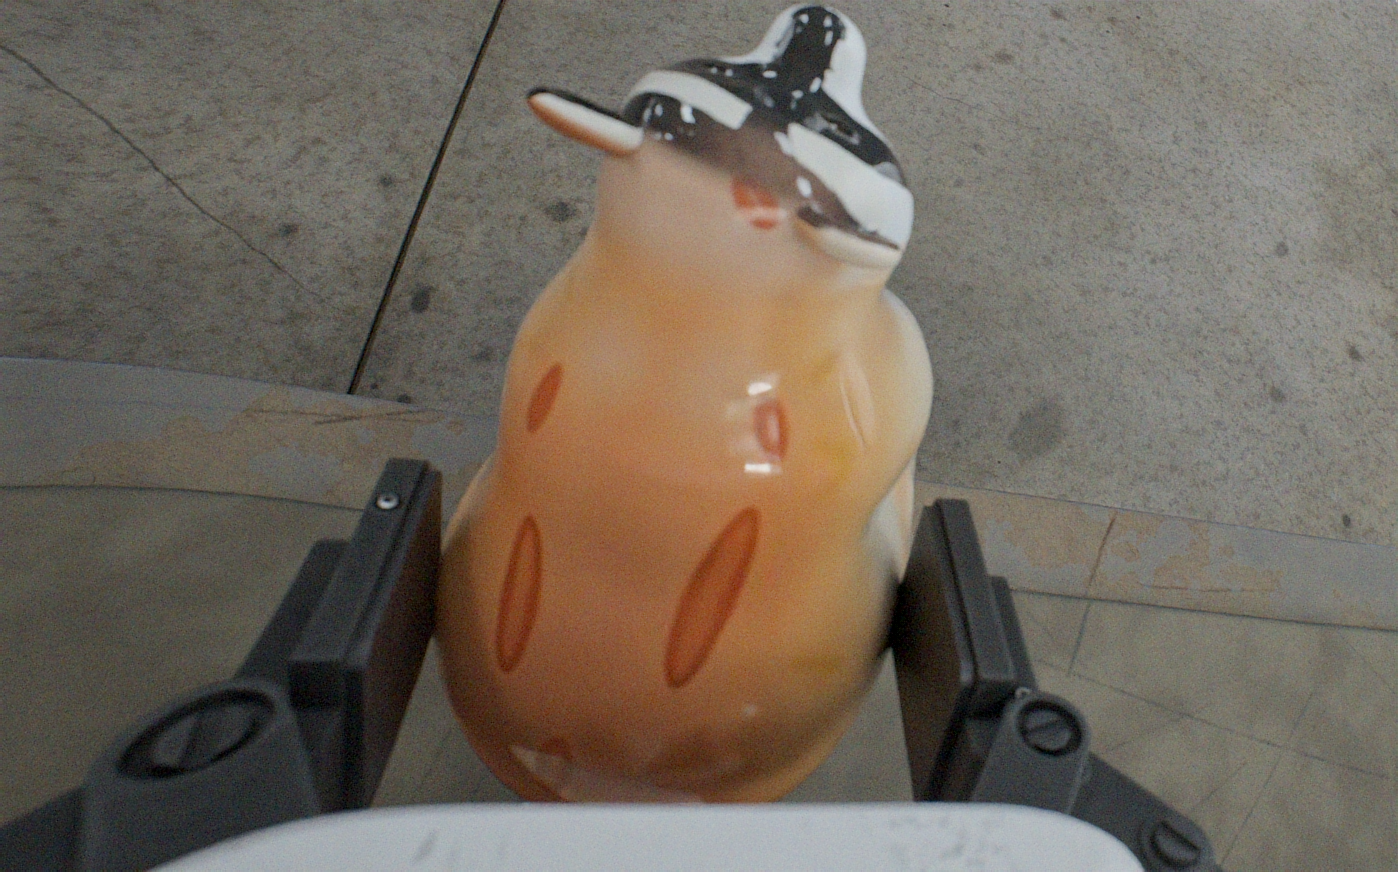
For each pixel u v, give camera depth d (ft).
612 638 0.451
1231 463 3.936
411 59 3.524
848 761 1.066
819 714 0.508
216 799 0.330
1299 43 5.475
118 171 2.996
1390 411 4.375
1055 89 4.618
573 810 0.305
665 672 0.457
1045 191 4.288
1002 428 3.647
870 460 0.482
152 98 3.134
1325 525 3.951
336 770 0.389
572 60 3.765
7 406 0.987
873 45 4.347
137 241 2.916
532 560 0.454
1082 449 3.725
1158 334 4.124
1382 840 1.233
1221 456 3.935
